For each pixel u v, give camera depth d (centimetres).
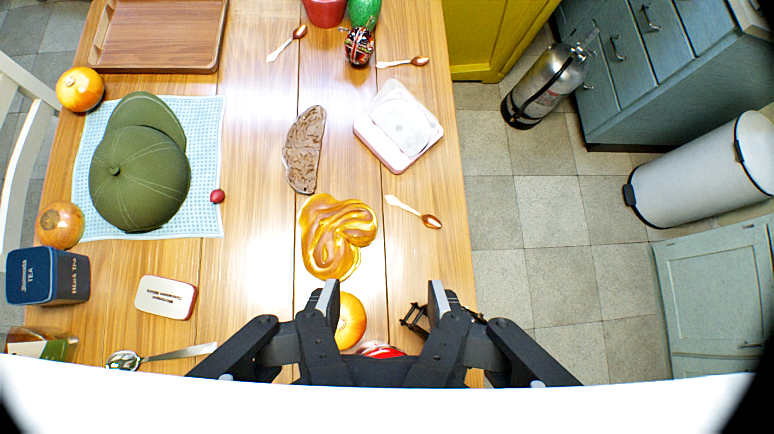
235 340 14.1
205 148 68.3
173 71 70.9
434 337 13.5
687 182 126.9
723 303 109.3
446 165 72.1
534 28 130.9
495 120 162.4
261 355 15.3
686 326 124.3
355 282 64.0
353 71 76.3
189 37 74.2
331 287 19.2
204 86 72.1
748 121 106.1
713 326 112.4
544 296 141.6
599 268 147.1
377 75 76.6
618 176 160.6
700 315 118.5
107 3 72.5
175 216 64.1
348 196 68.4
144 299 57.6
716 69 97.6
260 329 15.0
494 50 145.7
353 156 70.8
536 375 11.8
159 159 59.9
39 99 72.6
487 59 154.2
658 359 138.0
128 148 57.0
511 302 139.8
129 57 71.6
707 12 90.2
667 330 134.4
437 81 77.5
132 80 71.0
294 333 15.6
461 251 67.3
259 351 15.3
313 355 12.4
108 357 56.3
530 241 147.6
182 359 57.6
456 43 143.0
